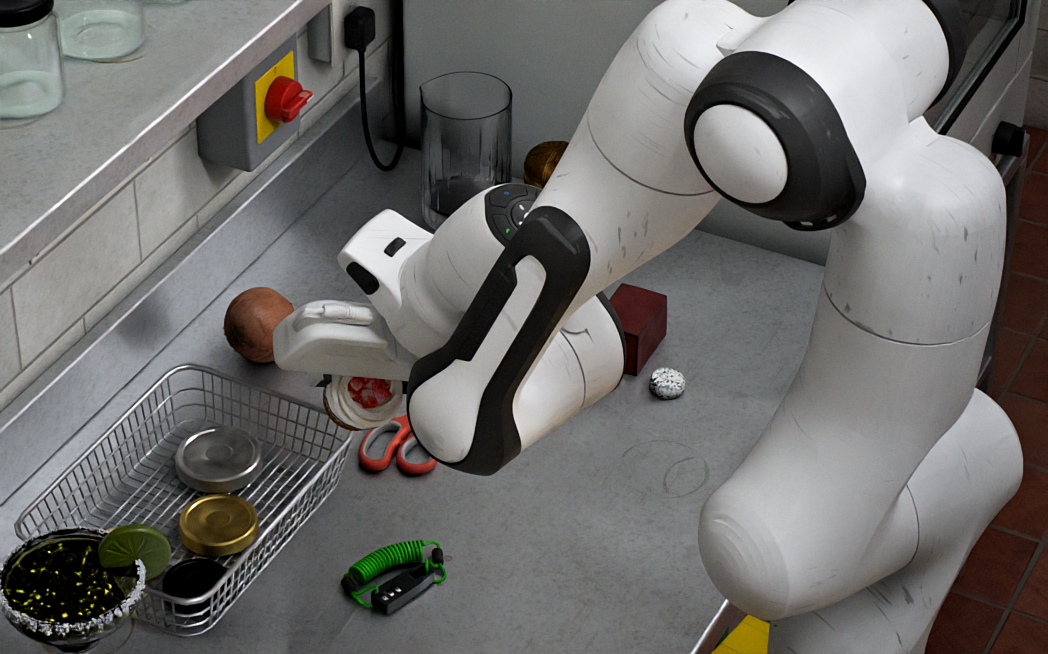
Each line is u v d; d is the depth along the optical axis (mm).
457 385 1775
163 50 1995
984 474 1691
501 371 1743
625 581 2172
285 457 2326
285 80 2437
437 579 2185
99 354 2378
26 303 2277
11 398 2297
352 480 2303
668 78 1590
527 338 1718
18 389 2304
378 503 2274
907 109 1530
